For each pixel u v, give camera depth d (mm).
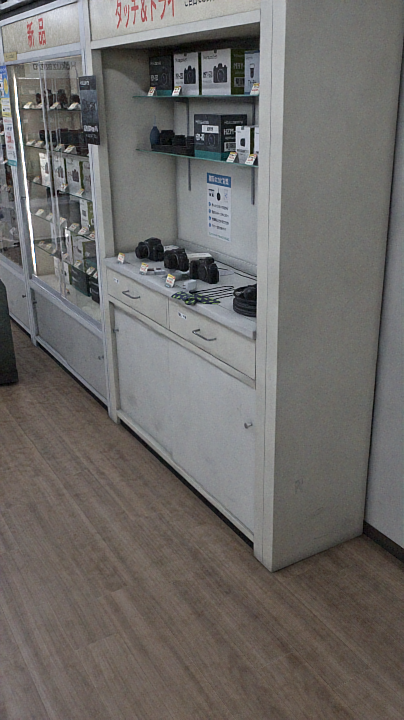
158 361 3084
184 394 2879
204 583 2467
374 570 2516
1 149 5165
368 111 2078
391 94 2103
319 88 1963
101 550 2657
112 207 3310
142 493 3029
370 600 2369
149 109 3251
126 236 3395
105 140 3146
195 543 2687
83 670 2106
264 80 1970
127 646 2193
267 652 2159
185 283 2735
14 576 2523
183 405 2909
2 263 5195
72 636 2238
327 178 2078
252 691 2020
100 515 2878
